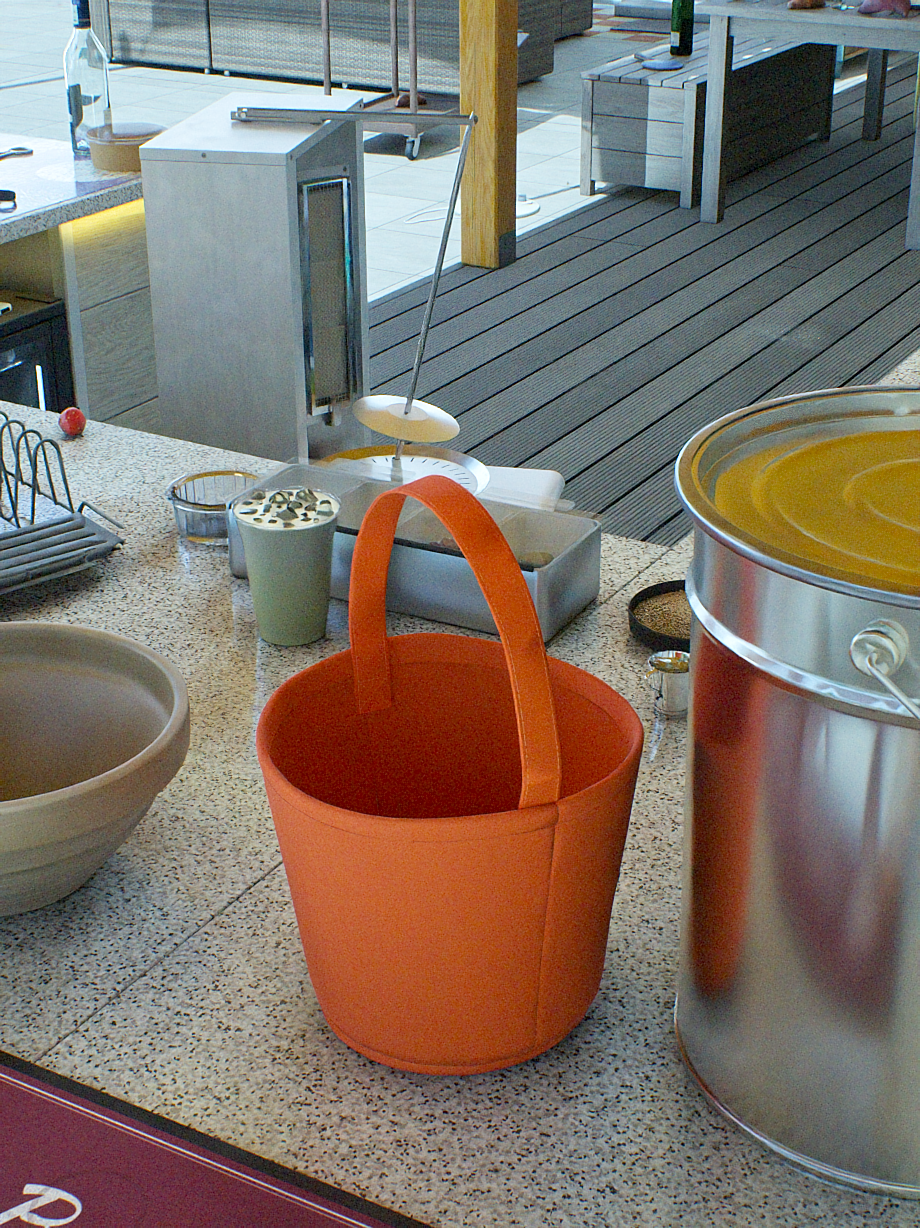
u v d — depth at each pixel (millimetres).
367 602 1245
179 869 1388
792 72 7609
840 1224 1063
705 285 6133
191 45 9553
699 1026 1149
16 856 1254
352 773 1279
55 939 1311
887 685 928
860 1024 1042
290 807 1119
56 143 3656
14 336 3223
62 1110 1145
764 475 1086
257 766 1522
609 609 1780
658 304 5946
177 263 2577
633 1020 1227
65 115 8686
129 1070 1185
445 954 1118
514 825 1071
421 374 5339
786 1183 1092
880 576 964
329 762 1264
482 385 5251
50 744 1459
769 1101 1103
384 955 1128
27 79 9514
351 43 9076
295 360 2605
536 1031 1168
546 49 9302
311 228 2818
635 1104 1154
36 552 1830
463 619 1739
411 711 1288
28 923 1328
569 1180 1095
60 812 1238
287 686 1216
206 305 2594
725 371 5354
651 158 7046
